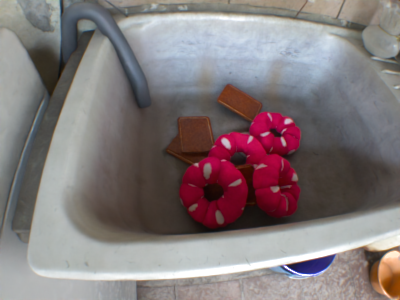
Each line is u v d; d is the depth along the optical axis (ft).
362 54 1.269
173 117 1.602
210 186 1.241
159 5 1.244
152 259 0.557
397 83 1.137
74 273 0.522
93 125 0.872
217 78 1.650
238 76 1.650
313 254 0.576
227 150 1.309
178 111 1.633
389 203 0.958
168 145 1.457
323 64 1.551
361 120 1.309
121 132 1.138
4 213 0.716
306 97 1.763
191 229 1.197
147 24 1.275
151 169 1.373
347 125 1.429
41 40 1.331
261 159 1.189
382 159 1.150
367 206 1.155
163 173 1.372
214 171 1.110
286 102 1.745
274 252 0.577
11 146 0.771
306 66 1.598
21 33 1.237
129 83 1.344
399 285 2.788
